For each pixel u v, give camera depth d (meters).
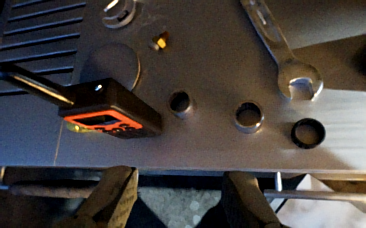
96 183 0.377
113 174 0.090
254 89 0.286
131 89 0.333
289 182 0.573
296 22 0.295
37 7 0.457
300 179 0.420
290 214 0.389
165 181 1.171
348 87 0.257
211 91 0.302
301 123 0.254
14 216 1.370
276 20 0.304
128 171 0.094
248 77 0.293
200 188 1.113
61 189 0.385
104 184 0.085
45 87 0.181
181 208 1.112
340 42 0.273
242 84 0.292
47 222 1.296
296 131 0.259
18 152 0.366
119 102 0.209
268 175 0.861
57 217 1.287
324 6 0.291
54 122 0.362
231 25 0.321
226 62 0.307
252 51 0.301
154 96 0.323
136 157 0.306
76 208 1.270
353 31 0.272
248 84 0.290
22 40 0.442
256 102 0.256
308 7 0.296
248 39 0.308
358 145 0.239
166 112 0.311
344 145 0.242
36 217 1.325
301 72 0.261
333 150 0.244
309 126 0.257
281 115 0.269
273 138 0.264
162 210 1.135
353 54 0.265
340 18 0.281
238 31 0.315
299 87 0.272
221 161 0.273
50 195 0.399
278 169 0.254
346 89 0.257
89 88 0.209
